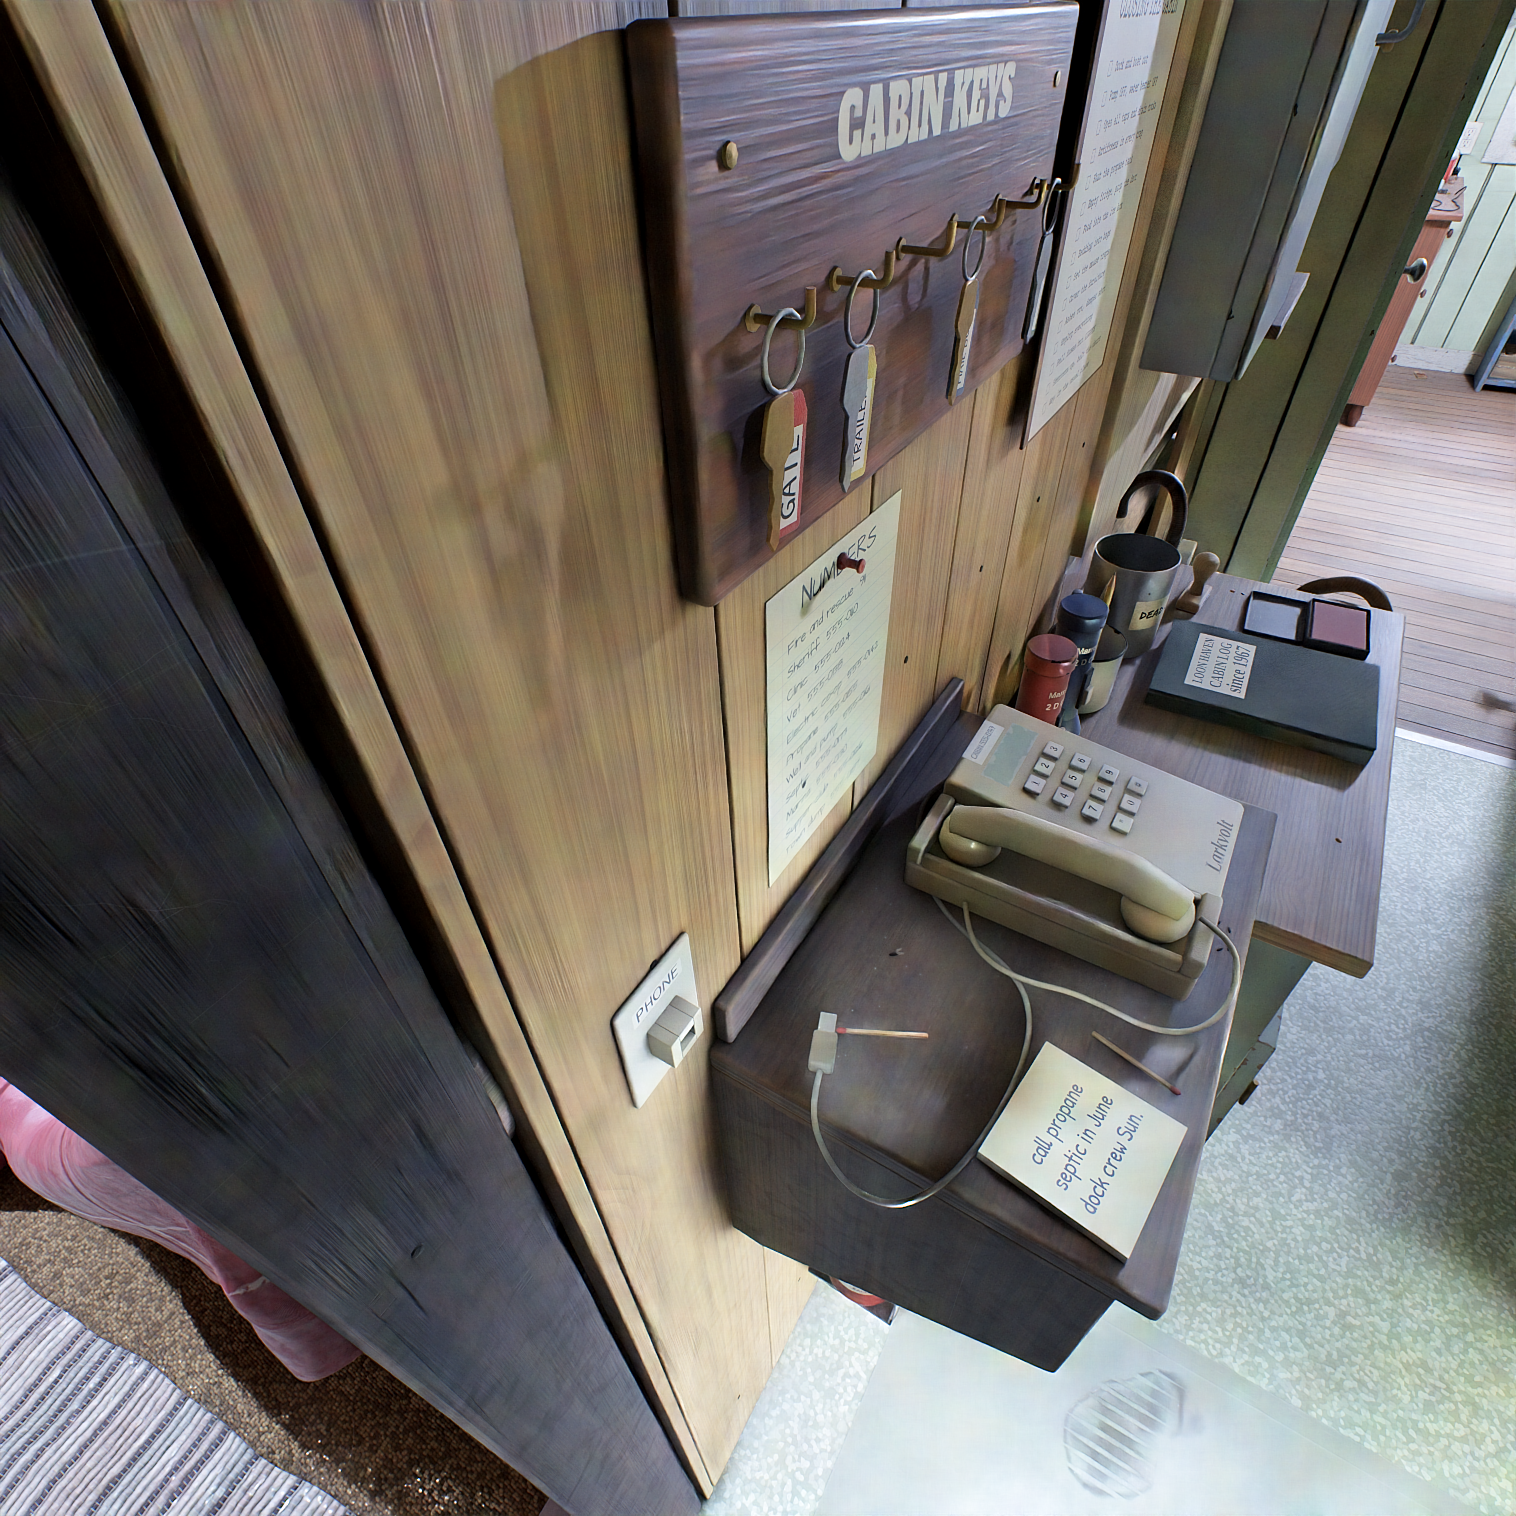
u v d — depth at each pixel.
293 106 0.158
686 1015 0.432
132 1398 1.201
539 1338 0.465
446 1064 0.308
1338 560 2.896
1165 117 0.718
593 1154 0.430
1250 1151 1.428
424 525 0.214
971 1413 1.171
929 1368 1.211
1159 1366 1.206
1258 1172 1.403
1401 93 1.520
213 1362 1.239
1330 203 1.654
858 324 0.341
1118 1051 0.511
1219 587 1.195
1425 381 4.184
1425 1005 1.625
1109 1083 0.491
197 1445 1.160
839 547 0.436
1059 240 0.538
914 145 0.331
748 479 0.309
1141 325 0.870
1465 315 4.126
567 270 0.226
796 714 0.462
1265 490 1.994
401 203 0.181
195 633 0.180
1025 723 0.663
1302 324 1.787
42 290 0.140
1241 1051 0.891
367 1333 0.323
